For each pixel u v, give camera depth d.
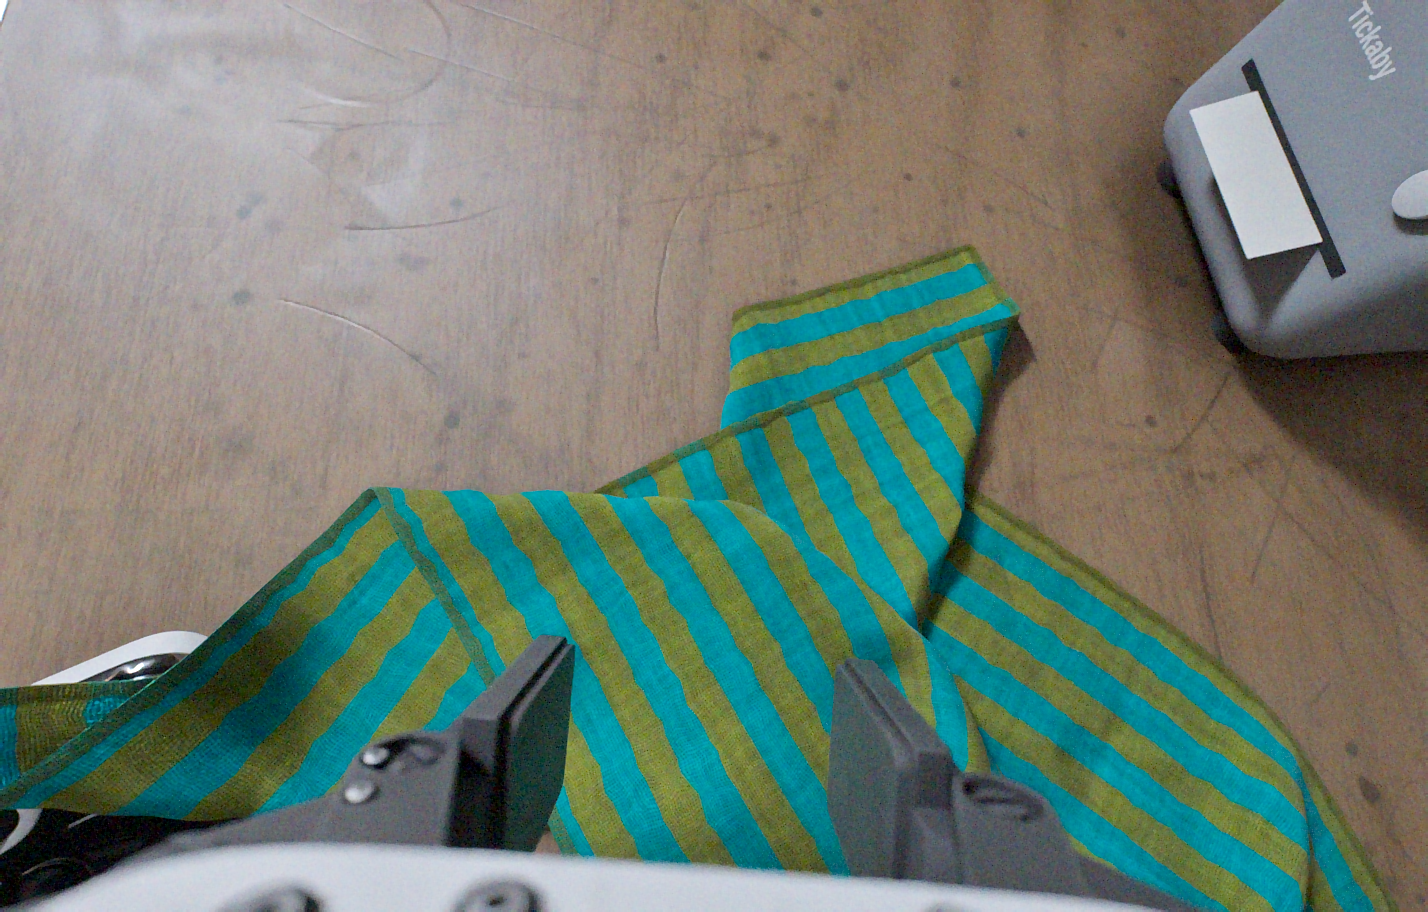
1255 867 0.181
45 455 0.177
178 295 0.195
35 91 0.207
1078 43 0.288
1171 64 0.293
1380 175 0.181
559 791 0.111
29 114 0.205
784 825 0.164
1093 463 0.226
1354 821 0.203
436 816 0.060
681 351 0.215
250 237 0.204
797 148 0.247
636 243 0.224
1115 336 0.244
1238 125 0.212
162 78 0.215
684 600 0.182
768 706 0.172
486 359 0.204
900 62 0.268
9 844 0.139
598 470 0.199
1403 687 0.219
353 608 0.173
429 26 0.238
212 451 0.184
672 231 0.228
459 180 0.221
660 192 0.232
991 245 0.247
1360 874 0.196
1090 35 0.291
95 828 0.149
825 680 0.180
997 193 0.255
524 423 0.200
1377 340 0.207
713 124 0.244
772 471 0.202
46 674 0.162
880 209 0.244
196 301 0.195
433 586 0.178
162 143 0.208
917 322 0.231
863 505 0.204
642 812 0.163
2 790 0.114
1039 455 0.224
